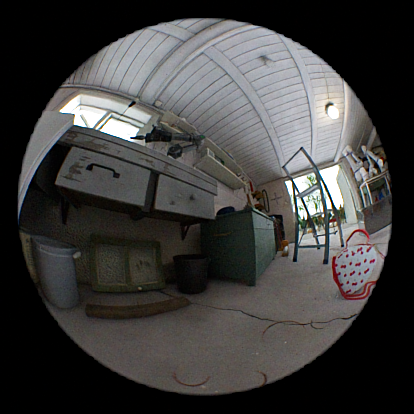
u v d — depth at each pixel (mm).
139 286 462
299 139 1259
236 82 631
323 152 1283
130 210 501
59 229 212
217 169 1307
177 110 1038
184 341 148
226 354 89
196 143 708
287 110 824
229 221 780
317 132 919
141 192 377
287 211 2395
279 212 2563
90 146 211
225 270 706
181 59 334
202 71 524
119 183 314
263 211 2921
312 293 220
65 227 254
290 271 597
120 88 459
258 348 84
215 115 1152
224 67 452
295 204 979
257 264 587
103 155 265
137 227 658
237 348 107
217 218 875
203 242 921
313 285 274
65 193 177
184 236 904
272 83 517
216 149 1342
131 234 612
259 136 1446
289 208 2364
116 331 93
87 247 356
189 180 575
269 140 1490
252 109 990
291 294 308
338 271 143
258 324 197
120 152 317
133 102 600
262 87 624
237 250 683
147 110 838
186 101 921
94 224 432
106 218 505
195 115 1147
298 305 203
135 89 573
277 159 1945
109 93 417
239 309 328
